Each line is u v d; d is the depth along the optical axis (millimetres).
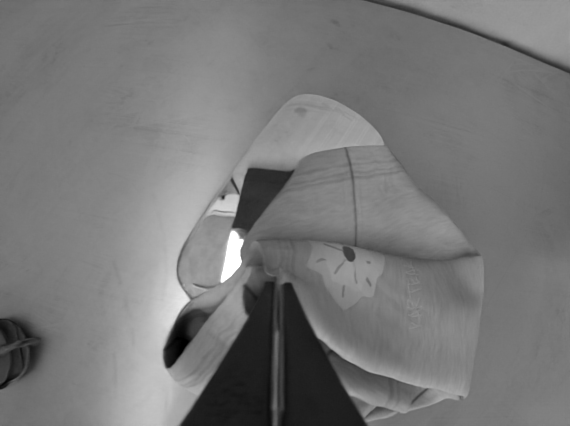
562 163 252
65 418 191
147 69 246
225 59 251
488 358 215
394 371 183
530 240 235
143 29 254
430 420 204
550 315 223
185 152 234
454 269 218
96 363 201
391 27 267
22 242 214
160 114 239
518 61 272
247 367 97
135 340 206
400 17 270
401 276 203
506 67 268
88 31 253
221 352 176
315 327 154
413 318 196
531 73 270
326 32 261
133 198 225
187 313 184
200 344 173
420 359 189
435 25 272
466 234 232
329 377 96
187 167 231
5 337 179
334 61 255
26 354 190
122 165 229
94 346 203
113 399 197
